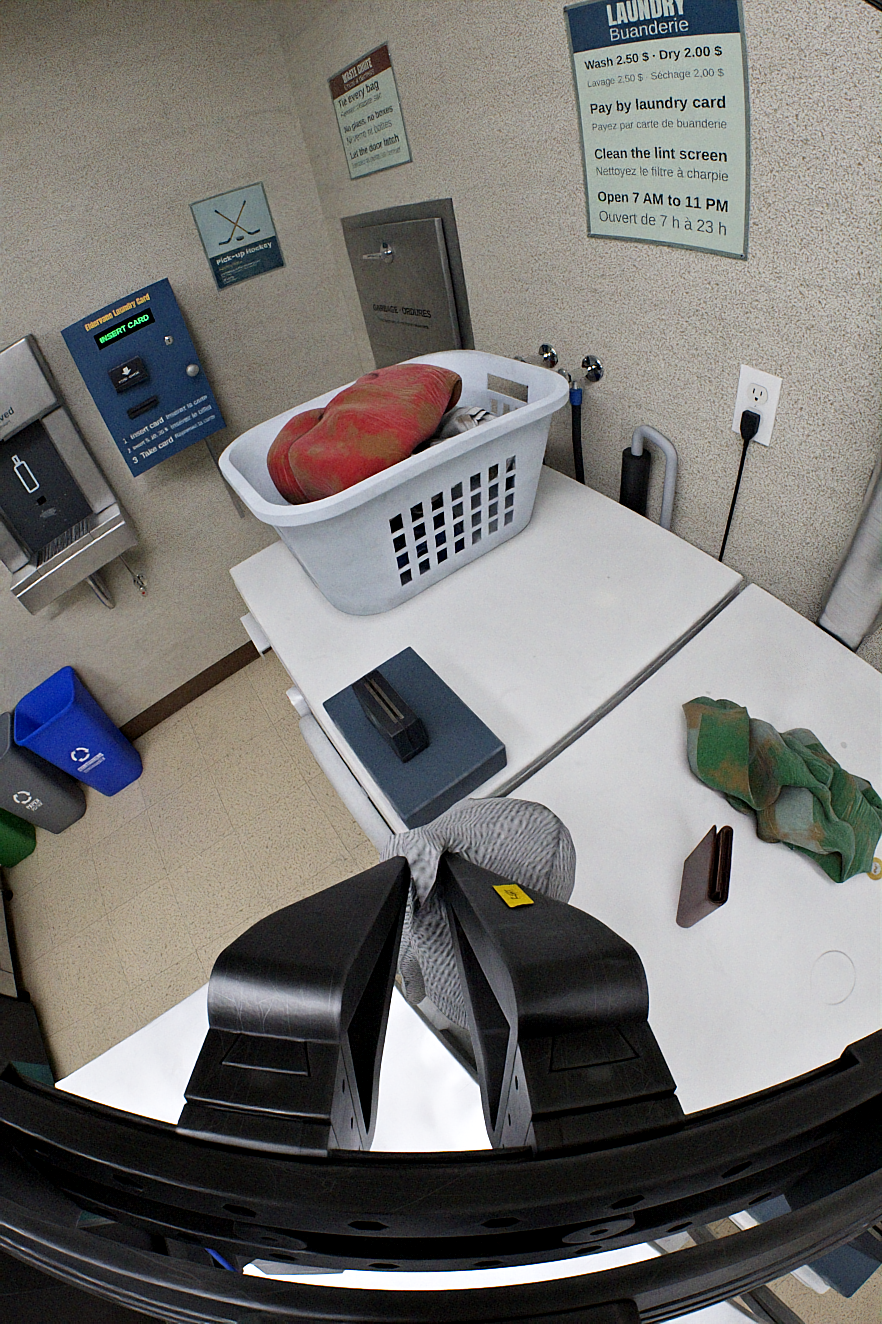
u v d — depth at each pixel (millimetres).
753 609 683
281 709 1895
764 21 209
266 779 1704
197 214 998
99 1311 367
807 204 365
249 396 1455
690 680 627
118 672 1710
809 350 498
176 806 1679
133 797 1727
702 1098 326
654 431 781
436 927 125
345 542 643
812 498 626
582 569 790
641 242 593
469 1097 373
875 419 471
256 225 1113
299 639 791
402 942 163
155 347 1035
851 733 527
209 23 594
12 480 1095
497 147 645
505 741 619
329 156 983
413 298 1110
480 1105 366
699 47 292
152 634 1724
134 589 1584
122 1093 380
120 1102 372
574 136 531
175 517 1541
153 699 1877
